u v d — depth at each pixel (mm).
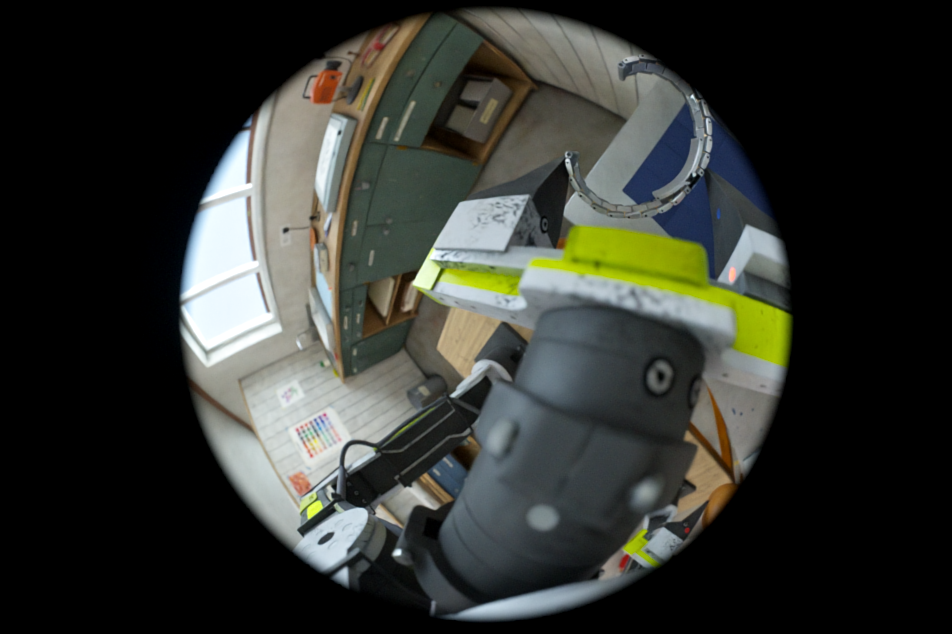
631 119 171
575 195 270
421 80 480
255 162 530
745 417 156
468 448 1836
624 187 224
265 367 1482
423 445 267
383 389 2151
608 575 1066
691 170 57
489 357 425
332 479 170
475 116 862
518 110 955
